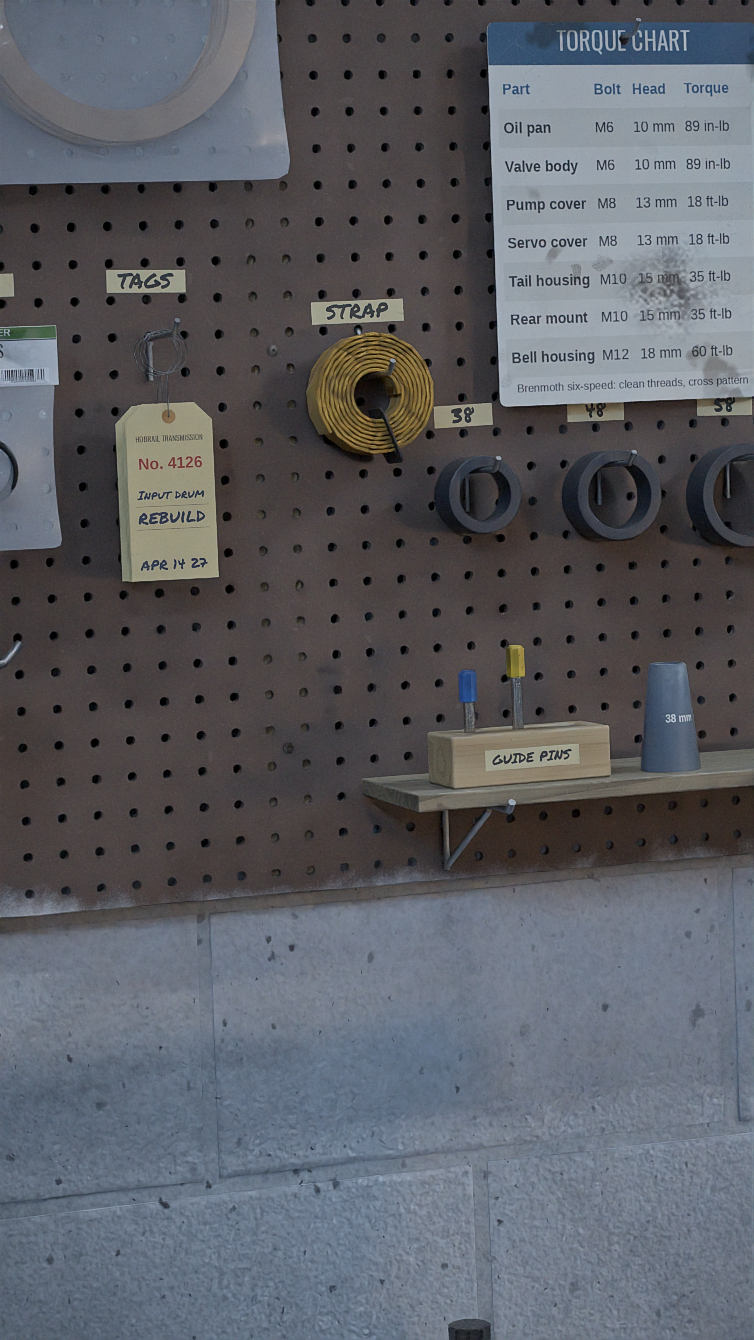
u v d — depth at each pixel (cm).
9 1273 236.6
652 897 249.8
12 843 231.3
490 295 239.3
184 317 232.4
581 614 243.2
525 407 240.7
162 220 231.5
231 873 236.3
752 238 244.1
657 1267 252.1
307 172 234.5
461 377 239.0
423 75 236.6
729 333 243.9
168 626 233.6
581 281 239.7
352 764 238.5
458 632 240.3
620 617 244.1
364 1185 244.4
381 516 237.9
